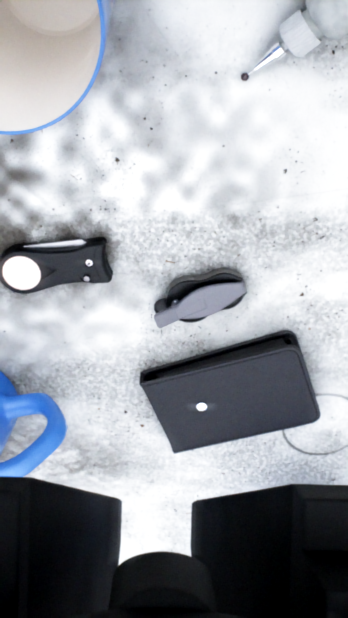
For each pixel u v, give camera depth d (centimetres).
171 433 48.7
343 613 6.6
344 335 46.0
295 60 36.5
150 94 37.5
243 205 41.0
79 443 51.6
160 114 38.1
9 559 7.6
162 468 52.9
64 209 41.3
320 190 40.4
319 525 7.6
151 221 41.6
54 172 40.0
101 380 48.3
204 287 42.3
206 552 12.7
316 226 41.7
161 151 39.3
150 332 46.0
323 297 44.4
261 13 35.3
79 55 31.9
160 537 57.2
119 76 37.1
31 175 40.1
